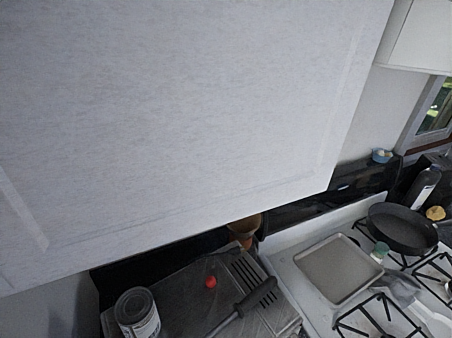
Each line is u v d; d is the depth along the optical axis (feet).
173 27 0.632
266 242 2.867
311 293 2.567
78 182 0.743
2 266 0.761
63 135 0.653
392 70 2.703
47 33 0.529
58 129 0.640
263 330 1.588
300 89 0.942
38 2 0.498
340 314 2.402
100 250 0.905
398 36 1.012
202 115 0.810
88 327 1.890
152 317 1.390
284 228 2.841
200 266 1.957
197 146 0.869
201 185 0.981
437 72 1.000
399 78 2.841
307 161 1.219
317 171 1.283
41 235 0.777
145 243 0.992
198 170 0.931
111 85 0.640
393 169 3.412
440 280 2.623
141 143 0.766
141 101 0.697
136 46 0.617
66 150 0.677
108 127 0.694
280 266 2.821
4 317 0.955
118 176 0.792
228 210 1.119
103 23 0.563
